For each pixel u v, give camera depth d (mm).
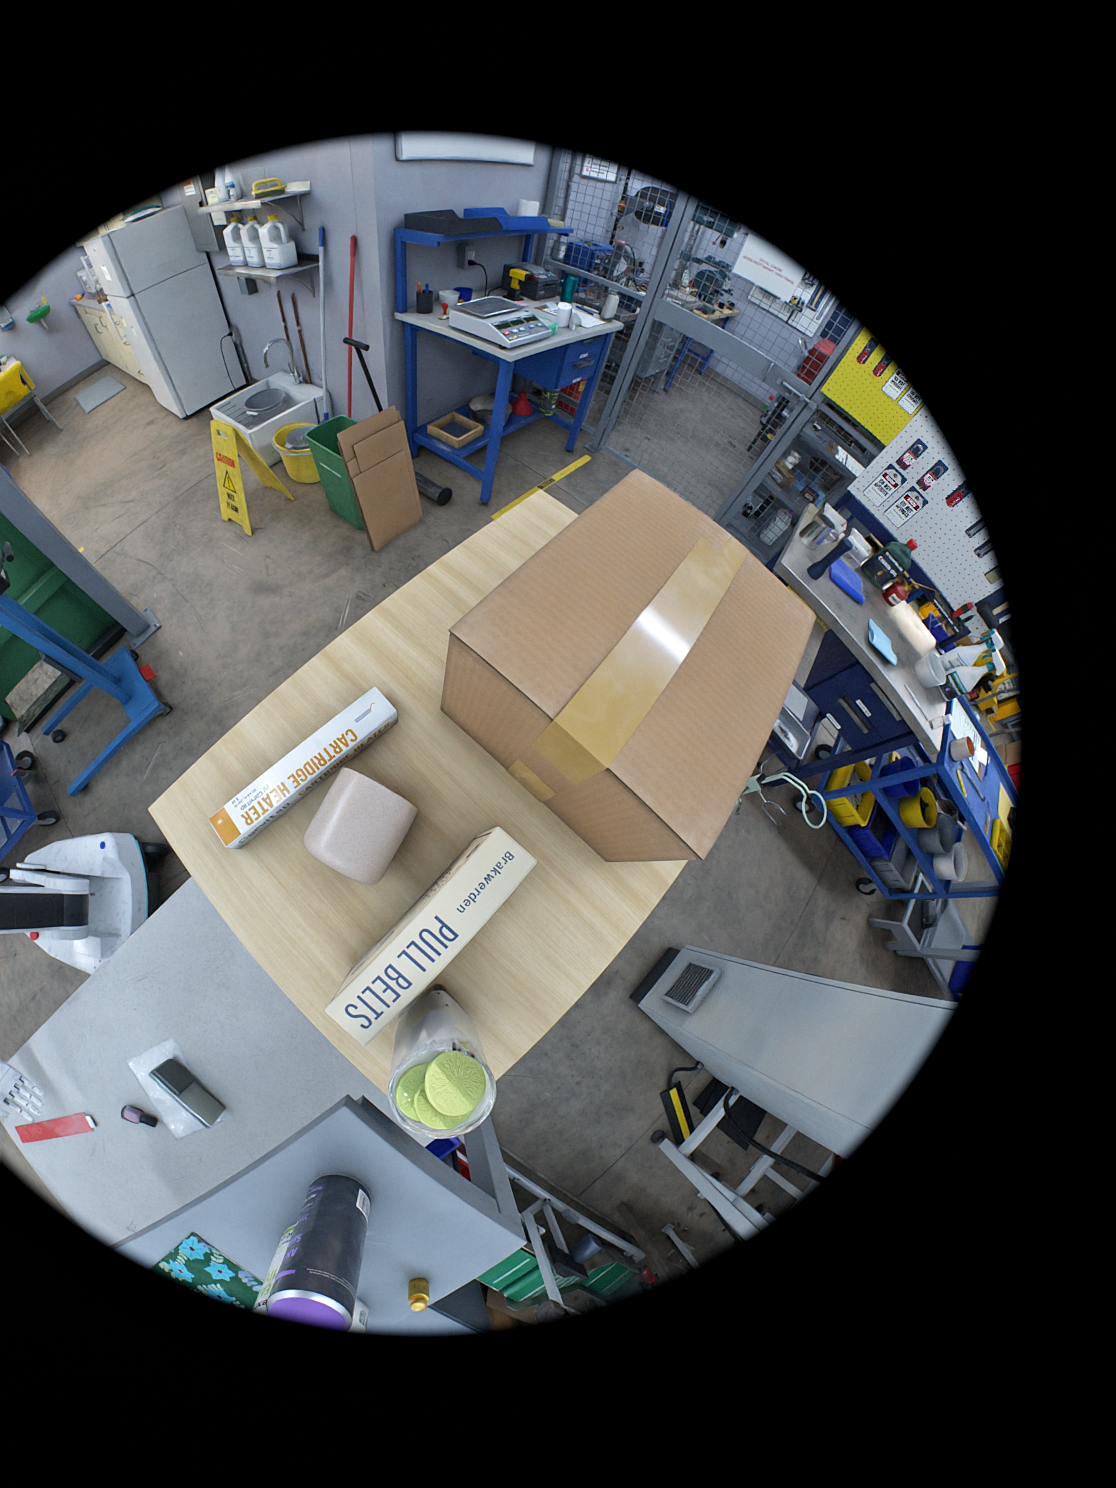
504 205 1126
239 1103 579
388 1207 273
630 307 1565
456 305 1237
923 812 1042
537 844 394
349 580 1982
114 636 1852
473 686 322
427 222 954
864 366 835
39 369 2572
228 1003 642
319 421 2265
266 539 2077
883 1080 382
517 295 1473
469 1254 250
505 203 1117
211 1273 222
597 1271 857
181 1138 543
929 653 834
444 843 395
